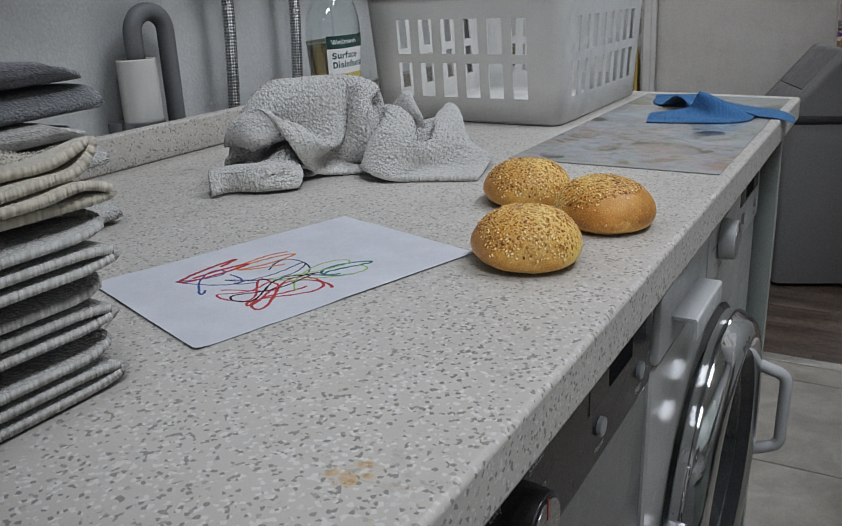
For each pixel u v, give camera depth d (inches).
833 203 109.55
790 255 112.59
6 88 23.02
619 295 18.50
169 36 38.66
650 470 32.19
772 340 97.63
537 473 19.91
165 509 11.36
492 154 31.92
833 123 106.09
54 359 14.33
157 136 35.74
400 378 15.01
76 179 32.34
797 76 111.91
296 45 47.12
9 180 13.22
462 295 18.90
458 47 41.28
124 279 20.77
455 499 11.61
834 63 104.13
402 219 25.27
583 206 22.73
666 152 33.22
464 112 42.42
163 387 14.98
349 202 27.55
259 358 16.05
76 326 14.36
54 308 13.77
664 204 25.76
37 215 13.35
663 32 132.31
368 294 19.20
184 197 29.22
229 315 18.20
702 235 25.35
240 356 16.17
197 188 30.50
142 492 11.77
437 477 11.91
